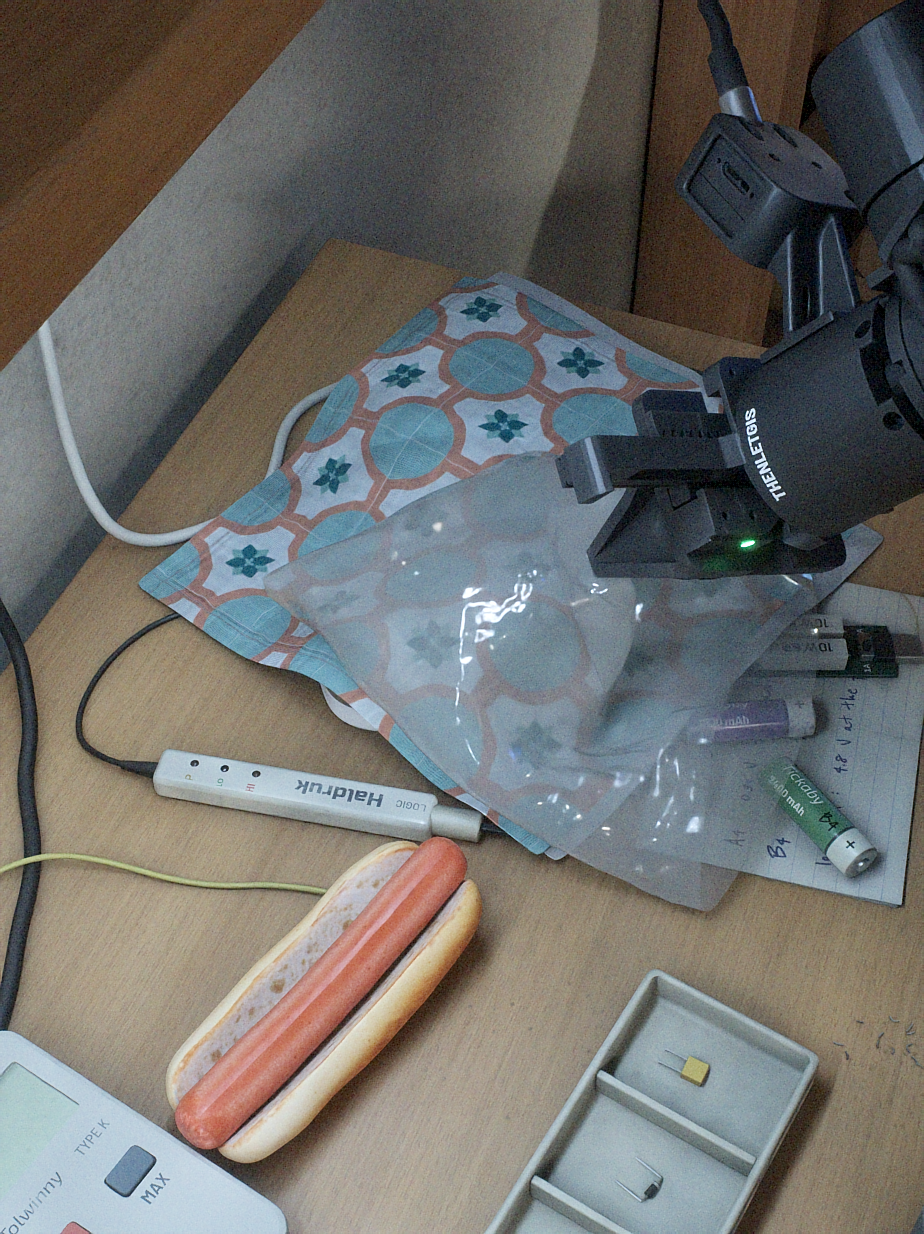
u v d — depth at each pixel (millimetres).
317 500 742
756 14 1428
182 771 644
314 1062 555
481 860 633
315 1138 564
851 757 663
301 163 872
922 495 758
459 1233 544
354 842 638
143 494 756
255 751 665
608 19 1326
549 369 755
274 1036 547
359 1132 565
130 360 761
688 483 531
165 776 643
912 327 478
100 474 766
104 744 667
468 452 723
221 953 608
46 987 599
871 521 747
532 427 732
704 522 526
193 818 645
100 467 764
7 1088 550
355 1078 577
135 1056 582
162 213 751
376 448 735
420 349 766
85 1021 591
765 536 541
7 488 695
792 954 609
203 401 843
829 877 627
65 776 657
